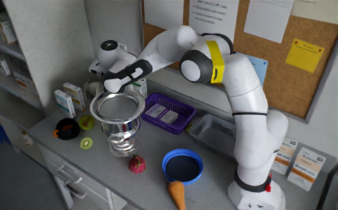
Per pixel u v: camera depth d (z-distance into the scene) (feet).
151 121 4.932
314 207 3.863
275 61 3.800
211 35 3.203
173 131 4.880
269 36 3.653
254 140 3.001
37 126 4.986
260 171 3.413
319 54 3.430
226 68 2.912
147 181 4.168
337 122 3.815
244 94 2.934
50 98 5.505
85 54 5.827
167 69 4.983
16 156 8.354
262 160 2.999
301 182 4.034
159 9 4.402
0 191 7.514
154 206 3.881
